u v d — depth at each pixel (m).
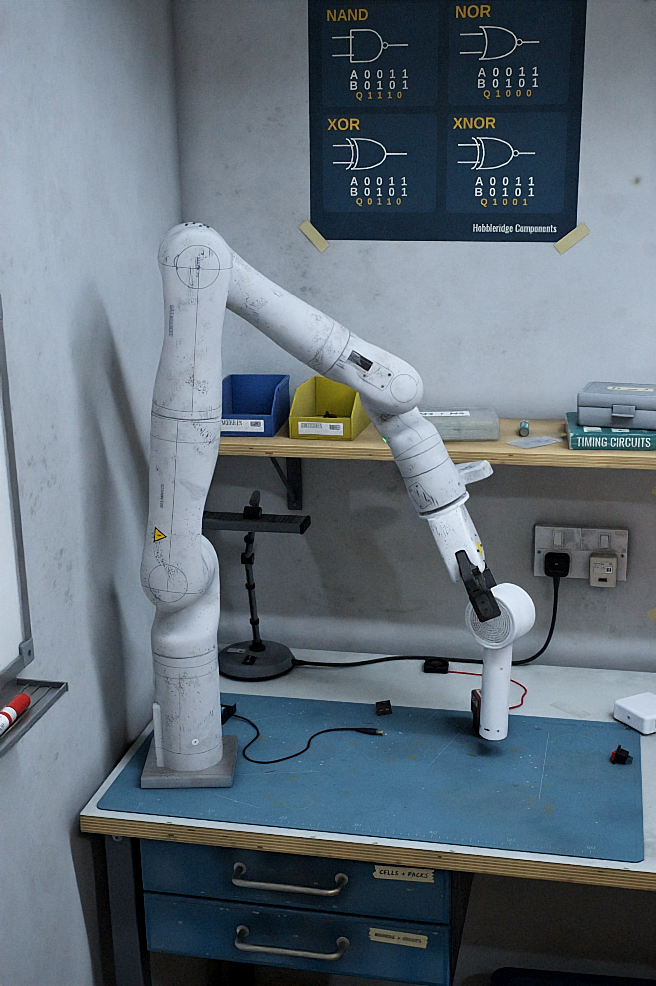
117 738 1.912
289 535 2.219
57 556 1.675
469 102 1.954
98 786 1.846
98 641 1.824
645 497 2.063
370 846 1.641
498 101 1.945
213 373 1.636
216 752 1.811
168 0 2.001
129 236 1.879
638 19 1.871
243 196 2.073
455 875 1.712
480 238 2.007
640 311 1.985
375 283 2.064
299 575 2.236
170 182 2.043
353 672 2.149
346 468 2.162
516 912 2.326
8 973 1.581
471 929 2.357
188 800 1.751
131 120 1.869
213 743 1.802
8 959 1.580
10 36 1.489
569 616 2.147
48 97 1.594
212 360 1.628
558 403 2.052
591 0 1.878
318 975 2.460
